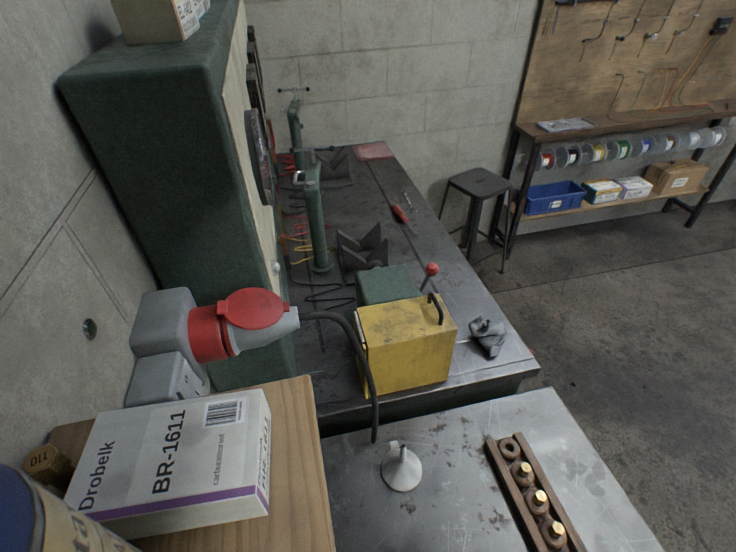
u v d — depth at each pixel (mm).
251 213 535
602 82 2145
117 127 399
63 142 373
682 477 1553
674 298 2303
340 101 1952
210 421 249
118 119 394
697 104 2348
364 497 717
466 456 768
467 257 2238
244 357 676
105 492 218
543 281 2454
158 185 447
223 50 537
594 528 668
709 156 2753
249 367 697
